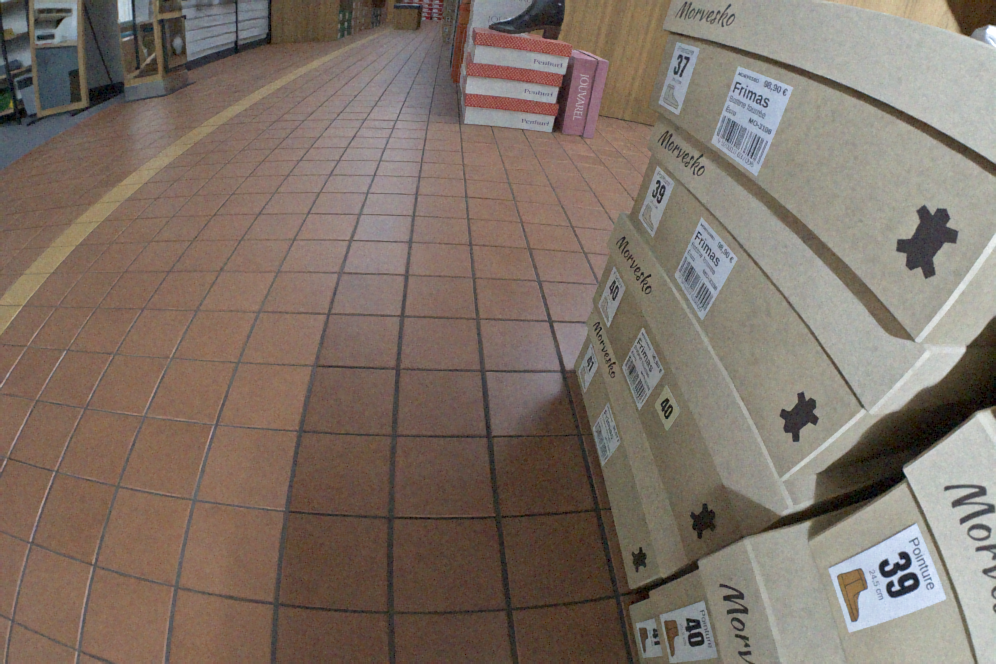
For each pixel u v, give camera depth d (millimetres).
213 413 461
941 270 105
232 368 517
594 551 407
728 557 186
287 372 529
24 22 1224
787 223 207
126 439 402
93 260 637
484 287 718
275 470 425
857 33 117
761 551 172
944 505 100
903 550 115
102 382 451
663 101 309
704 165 285
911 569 107
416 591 355
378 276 704
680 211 329
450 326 637
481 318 661
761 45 181
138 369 482
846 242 153
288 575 341
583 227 930
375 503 419
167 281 624
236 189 897
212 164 999
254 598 314
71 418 397
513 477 467
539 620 345
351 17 4106
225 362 525
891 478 220
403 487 439
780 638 136
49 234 684
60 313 522
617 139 1560
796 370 203
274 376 521
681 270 328
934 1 225
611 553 407
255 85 1814
